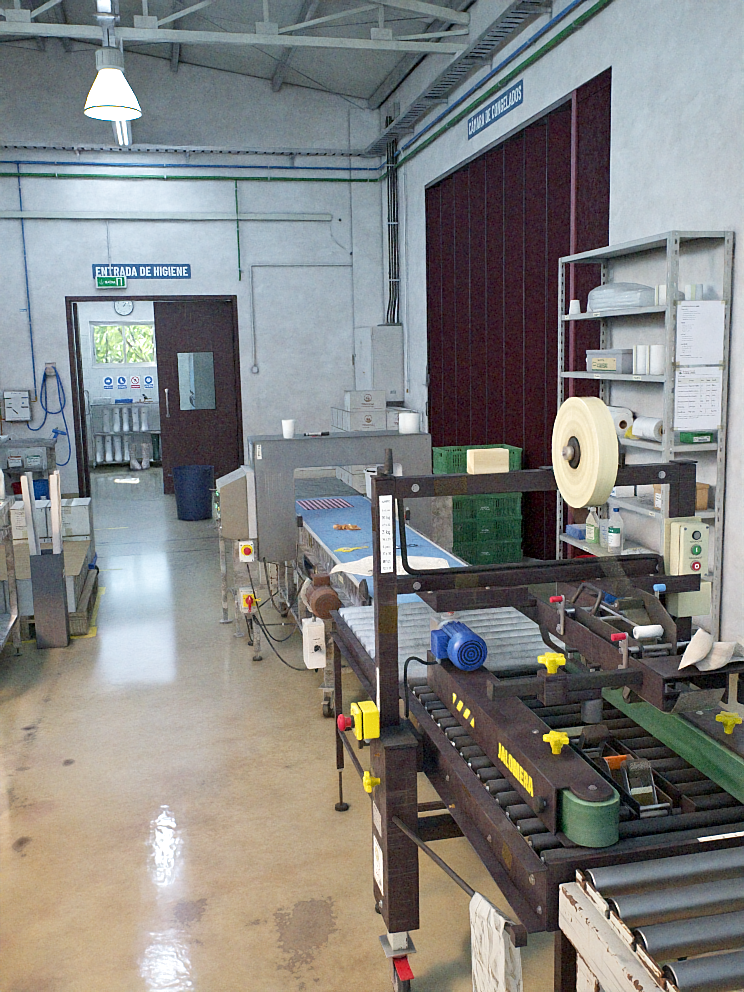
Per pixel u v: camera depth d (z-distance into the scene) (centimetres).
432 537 534.6
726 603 486.3
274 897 294.9
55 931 279.9
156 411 1491.7
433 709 248.1
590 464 208.8
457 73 800.8
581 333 638.9
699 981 139.7
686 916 159.4
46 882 306.2
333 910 287.3
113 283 1095.3
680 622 256.5
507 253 768.8
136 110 706.8
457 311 902.3
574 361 650.6
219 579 715.8
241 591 508.3
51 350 1096.3
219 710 451.4
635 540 576.8
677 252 455.2
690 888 161.2
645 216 543.6
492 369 822.5
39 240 1076.2
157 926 281.2
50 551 562.8
